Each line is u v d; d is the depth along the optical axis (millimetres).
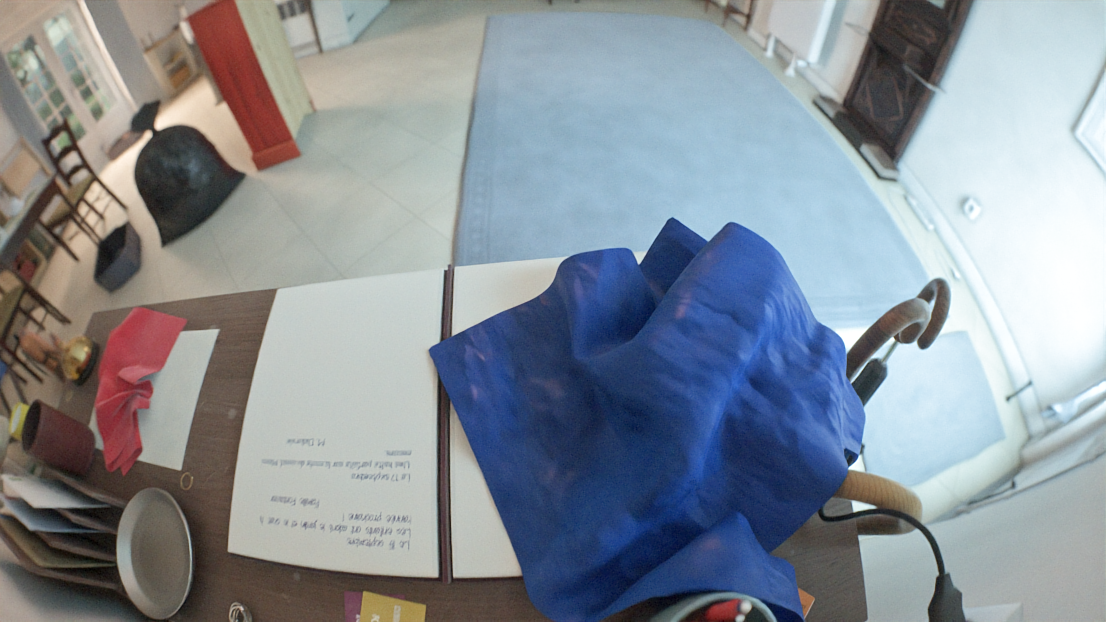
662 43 2685
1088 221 500
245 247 1628
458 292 399
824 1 1770
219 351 386
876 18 1466
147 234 1814
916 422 1010
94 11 1728
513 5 3422
